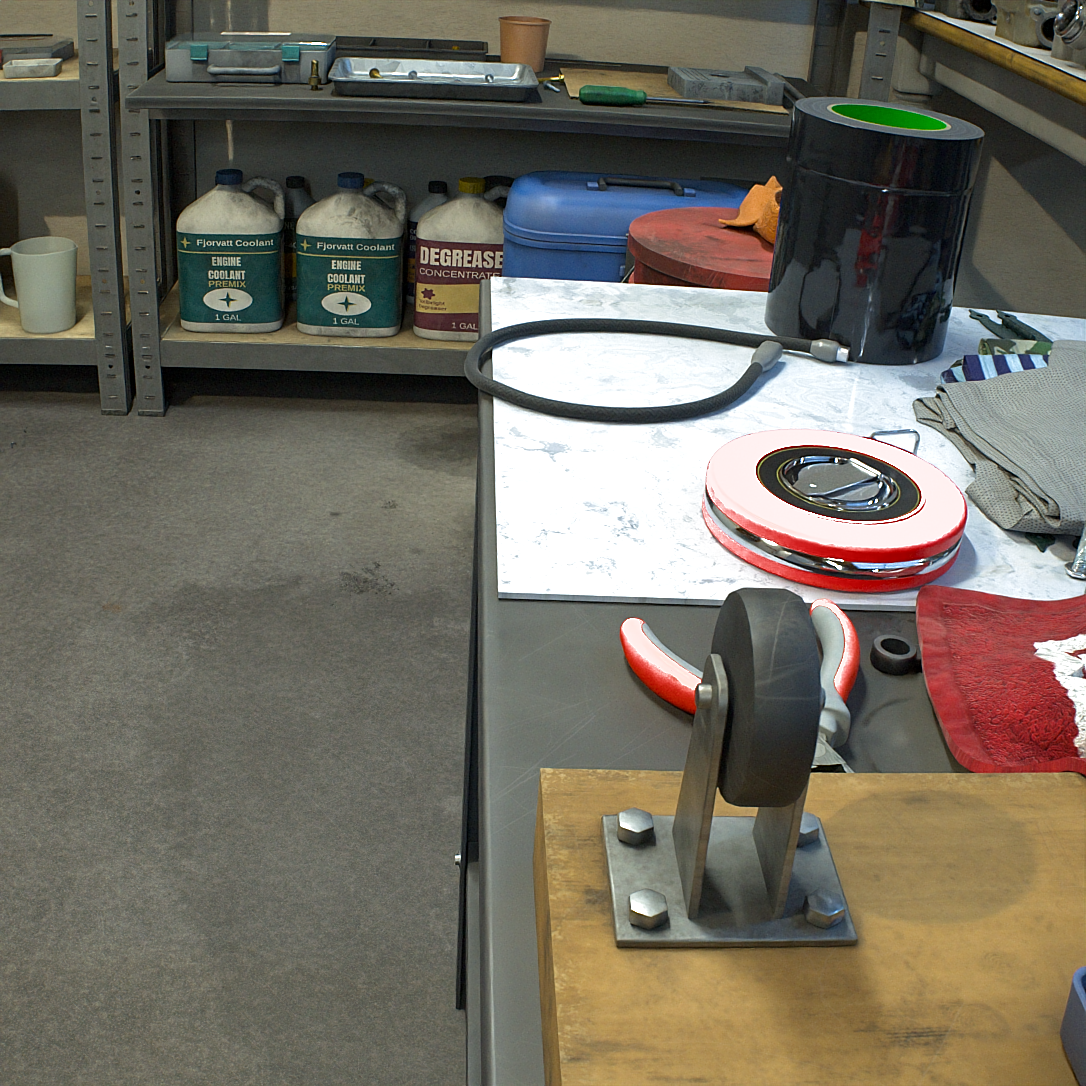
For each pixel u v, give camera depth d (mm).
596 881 323
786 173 752
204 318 2165
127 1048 1072
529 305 799
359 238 2108
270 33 1958
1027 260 2510
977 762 410
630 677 465
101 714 1482
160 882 1255
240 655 1609
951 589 519
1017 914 319
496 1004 331
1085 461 597
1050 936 312
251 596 1729
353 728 1499
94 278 2078
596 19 2250
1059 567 552
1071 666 440
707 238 1593
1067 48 1504
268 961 1179
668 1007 288
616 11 2244
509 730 434
